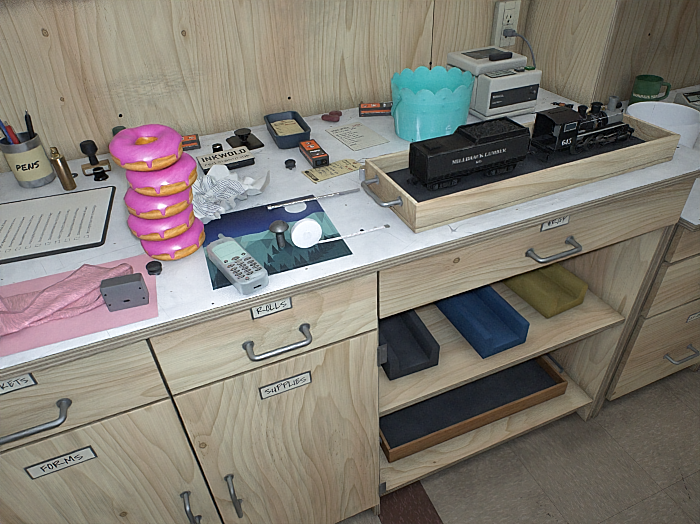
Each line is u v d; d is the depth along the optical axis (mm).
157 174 699
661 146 958
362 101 1327
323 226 847
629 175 953
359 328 871
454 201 815
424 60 1332
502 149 880
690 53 1706
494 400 1477
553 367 1526
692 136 1154
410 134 1112
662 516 1310
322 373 899
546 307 1283
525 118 1213
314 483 1094
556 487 1385
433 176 853
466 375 1156
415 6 1241
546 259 912
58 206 939
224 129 1224
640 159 954
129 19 1023
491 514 1333
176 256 774
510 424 1432
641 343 1351
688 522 1295
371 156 1072
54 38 991
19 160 979
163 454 853
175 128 1177
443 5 1268
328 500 1159
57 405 709
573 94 1298
